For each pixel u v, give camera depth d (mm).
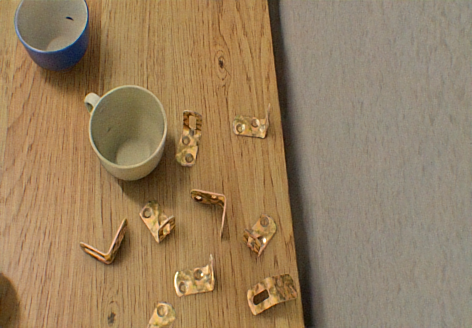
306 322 658
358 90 443
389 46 375
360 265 451
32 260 583
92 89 672
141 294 579
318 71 567
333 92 514
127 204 617
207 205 625
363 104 432
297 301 590
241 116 673
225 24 729
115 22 715
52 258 586
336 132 508
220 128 666
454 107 289
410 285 352
